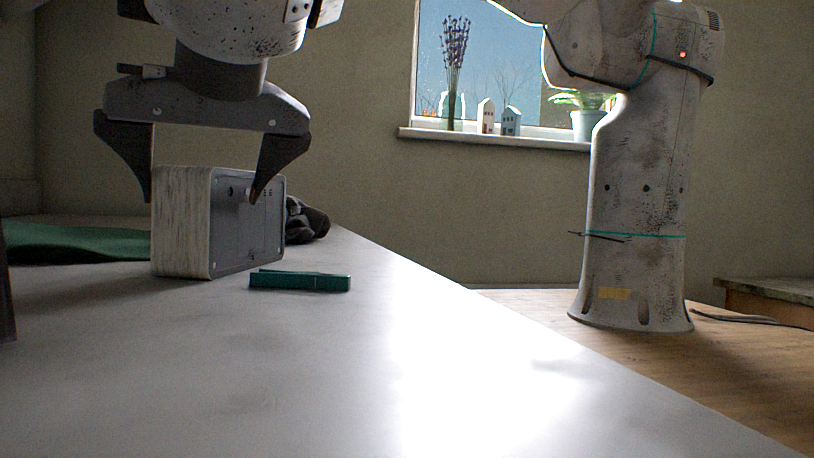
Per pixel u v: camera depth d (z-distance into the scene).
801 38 1.632
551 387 0.205
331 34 1.242
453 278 1.373
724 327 0.689
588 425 0.172
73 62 1.102
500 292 0.873
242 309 0.313
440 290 0.407
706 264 1.595
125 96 0.339
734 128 1.586
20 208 1.002
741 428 0.175
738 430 0.173
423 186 1.332
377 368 0.218
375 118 1.285
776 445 0.163
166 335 0.252
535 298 0.834
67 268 0.430
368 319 0.303
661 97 0.639
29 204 1.040
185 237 0.397
